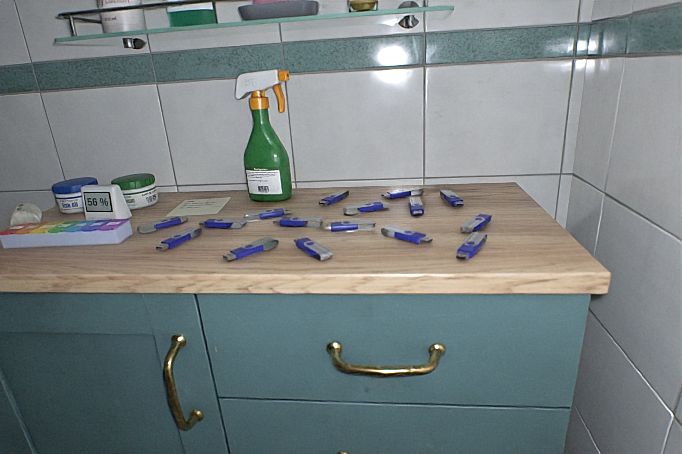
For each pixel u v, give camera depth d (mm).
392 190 790
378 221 637
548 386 522
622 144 603
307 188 840
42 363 611
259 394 576
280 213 682
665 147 506
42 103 844
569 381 517
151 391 607
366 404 563
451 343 515
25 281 531
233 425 602
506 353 512
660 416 523
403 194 741
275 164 737
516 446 562
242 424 600
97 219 703
